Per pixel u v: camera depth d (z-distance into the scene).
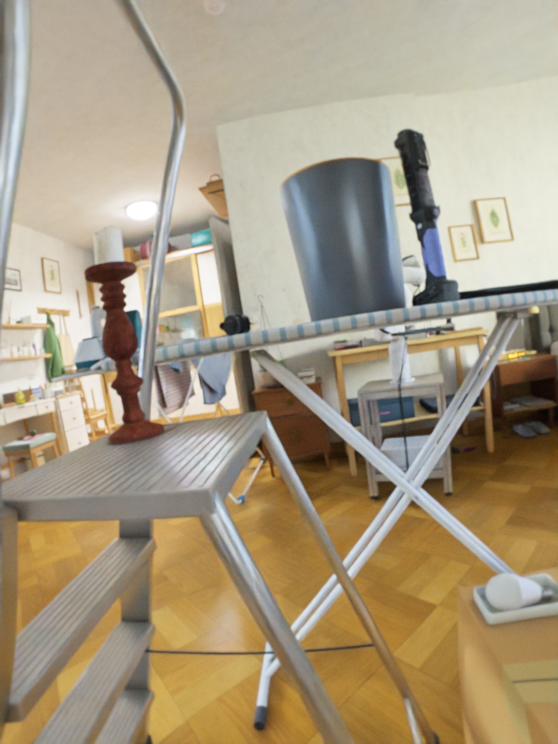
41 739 0.431
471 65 2.307
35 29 1.606
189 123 2.652
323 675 0.870
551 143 2.565
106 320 0.479
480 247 2.713
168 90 0.487
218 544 0.262
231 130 2.753
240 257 2.840
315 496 2.151
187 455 0.364
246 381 3.356
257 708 0.770
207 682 0.891
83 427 3.806
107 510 0.271
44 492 0.292
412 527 1.586
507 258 2.697
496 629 0.484
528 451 2.121
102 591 0.453
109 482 0.301
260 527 1.861
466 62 2.273
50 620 0.392
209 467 0.313
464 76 2.418
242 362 3.323
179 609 1.244
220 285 3.117
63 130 2.348
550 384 2.415
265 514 2.011
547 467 1.833
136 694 0.672
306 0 1.685
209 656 0.992
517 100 2.561
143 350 0.574
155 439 0.467
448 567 1.236
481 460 2.170
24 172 2.727
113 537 1.918
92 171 3.024
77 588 0.463
